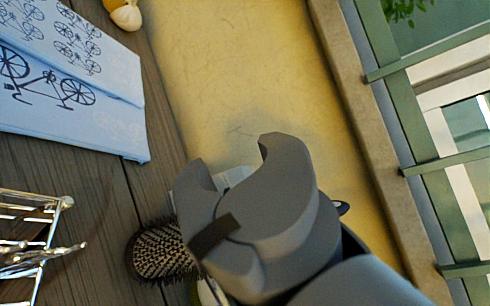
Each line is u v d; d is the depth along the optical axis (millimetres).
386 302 59
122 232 257
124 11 347
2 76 196
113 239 244
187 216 99
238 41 395
